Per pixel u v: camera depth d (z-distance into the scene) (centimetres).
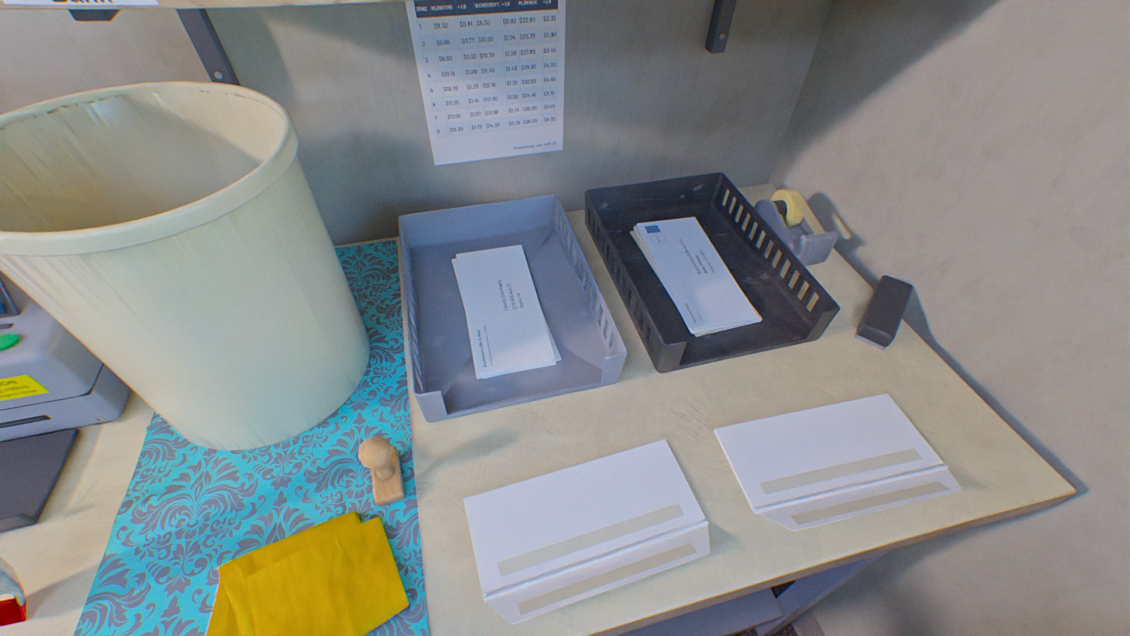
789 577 52.7
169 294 42.2
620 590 49.9
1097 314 55.9
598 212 88.3
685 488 56.5
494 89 77.2
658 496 55.9
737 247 85.2
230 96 53.3
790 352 70.6
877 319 71.0
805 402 65.1
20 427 57.4
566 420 62.6
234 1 38.1
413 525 53.6
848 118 82.4
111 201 55.5
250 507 54.5
